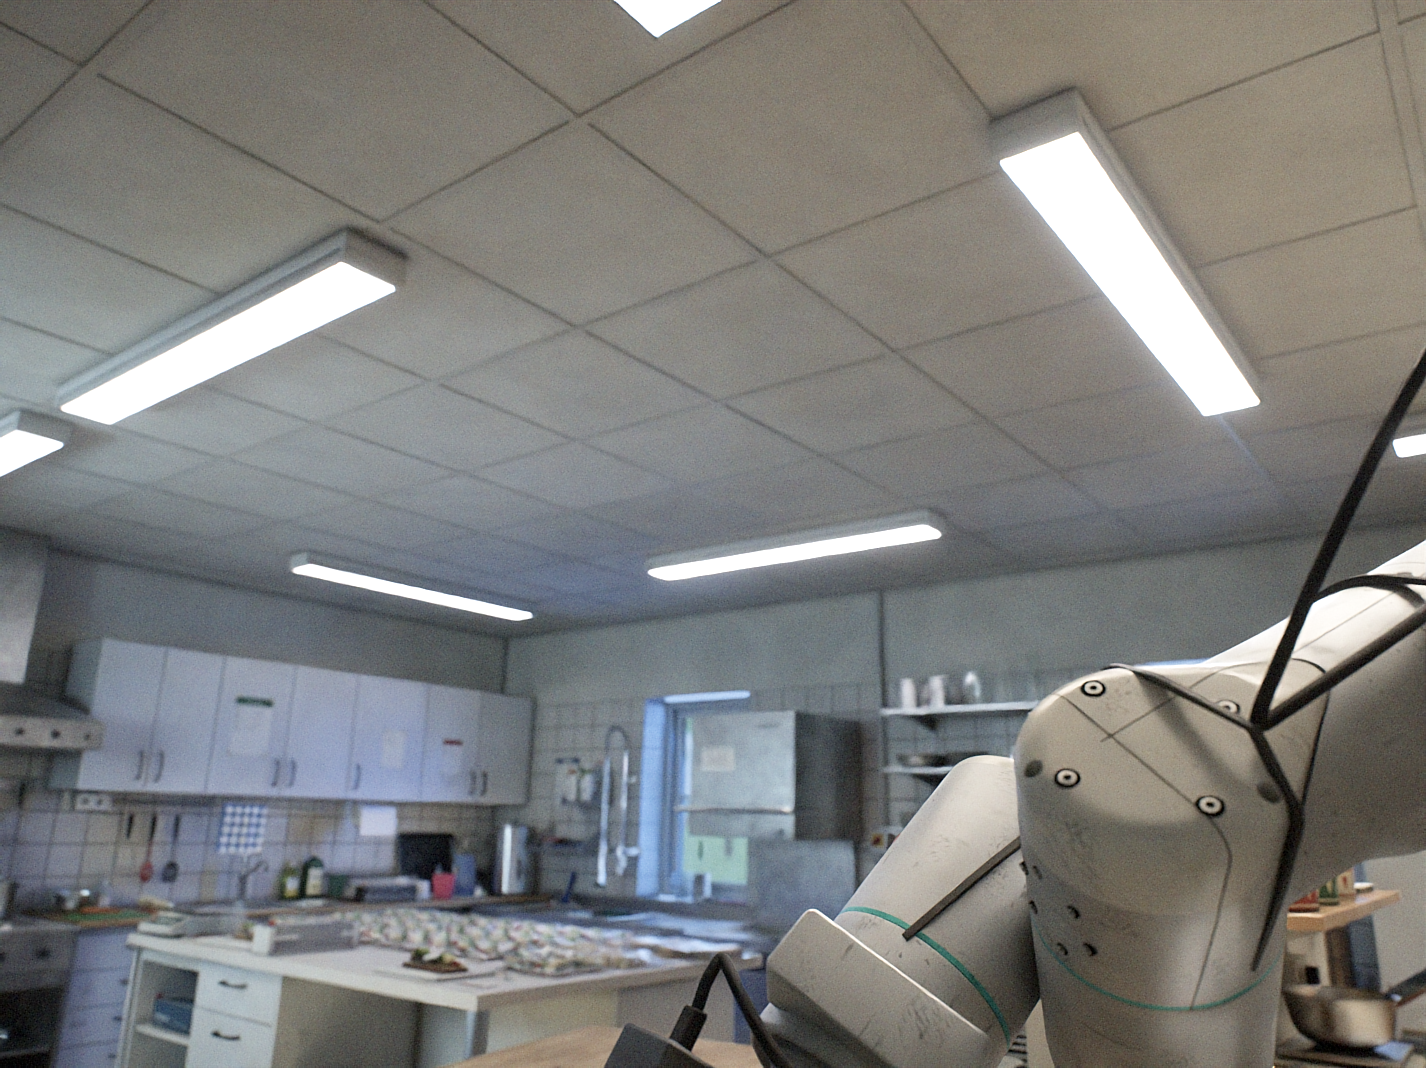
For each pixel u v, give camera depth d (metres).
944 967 0.469
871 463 3.676
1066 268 2.369
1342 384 2.944
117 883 5.171
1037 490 3.927
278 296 2.421
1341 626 0.428
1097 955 0.400
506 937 3.751
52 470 3.960
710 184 2.088
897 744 5.362
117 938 4.590
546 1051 2.415
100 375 2.975
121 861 5.200
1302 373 2.880
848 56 1.731
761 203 2.148
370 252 2.306
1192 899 0.363
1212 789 0.366
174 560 5.348
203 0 1.643
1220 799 0.361
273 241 2.334
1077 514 4.215
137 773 4.988
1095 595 4.911
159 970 3.929
